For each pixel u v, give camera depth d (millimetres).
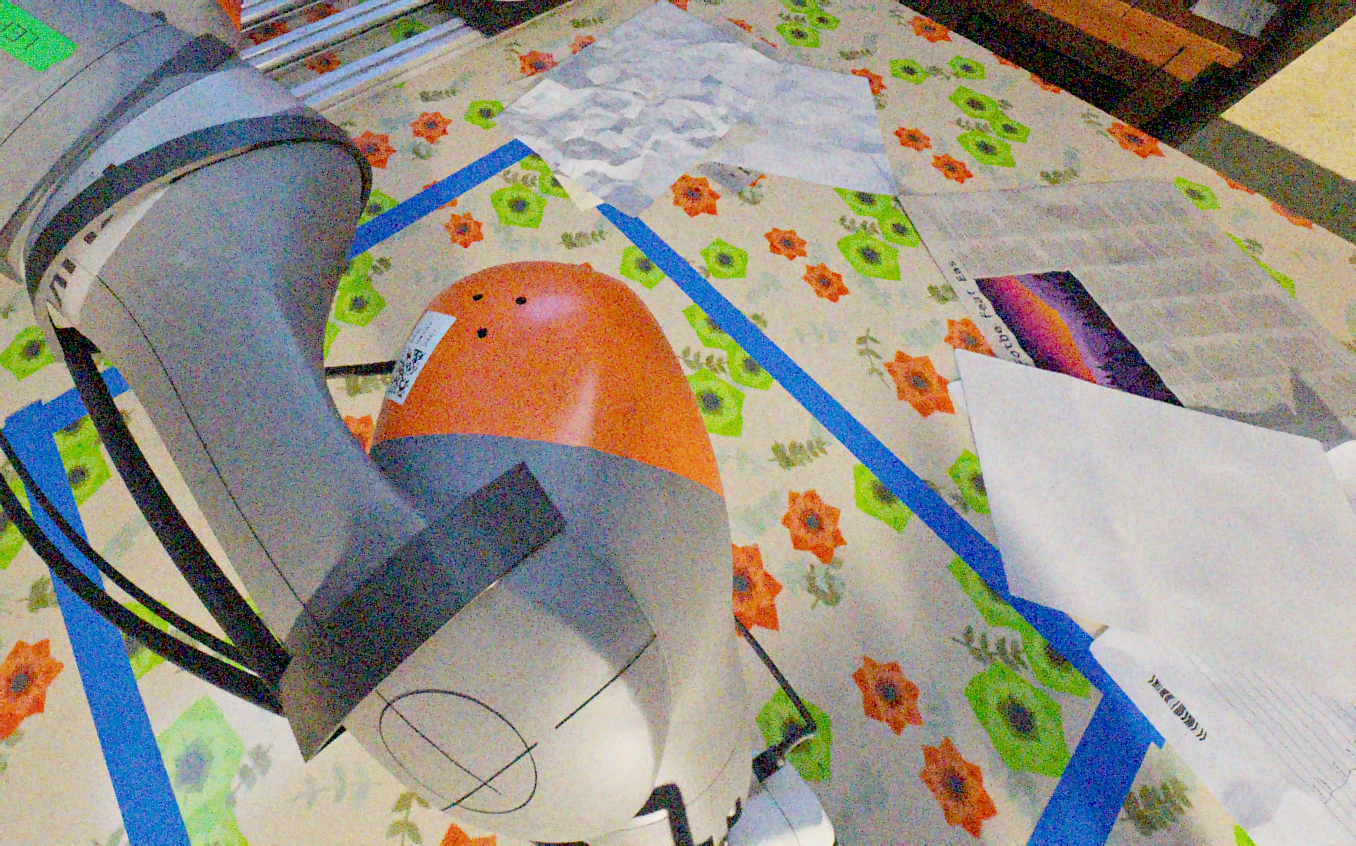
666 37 1055
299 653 206
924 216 831
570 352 256
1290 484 631
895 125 941
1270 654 541
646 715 189
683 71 999
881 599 561
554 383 246
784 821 283
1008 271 783
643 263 775
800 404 670
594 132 910
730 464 630
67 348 298
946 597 564
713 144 901
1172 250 811
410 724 194
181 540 255
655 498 226
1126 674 532
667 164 876
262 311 243
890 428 657
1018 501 615
